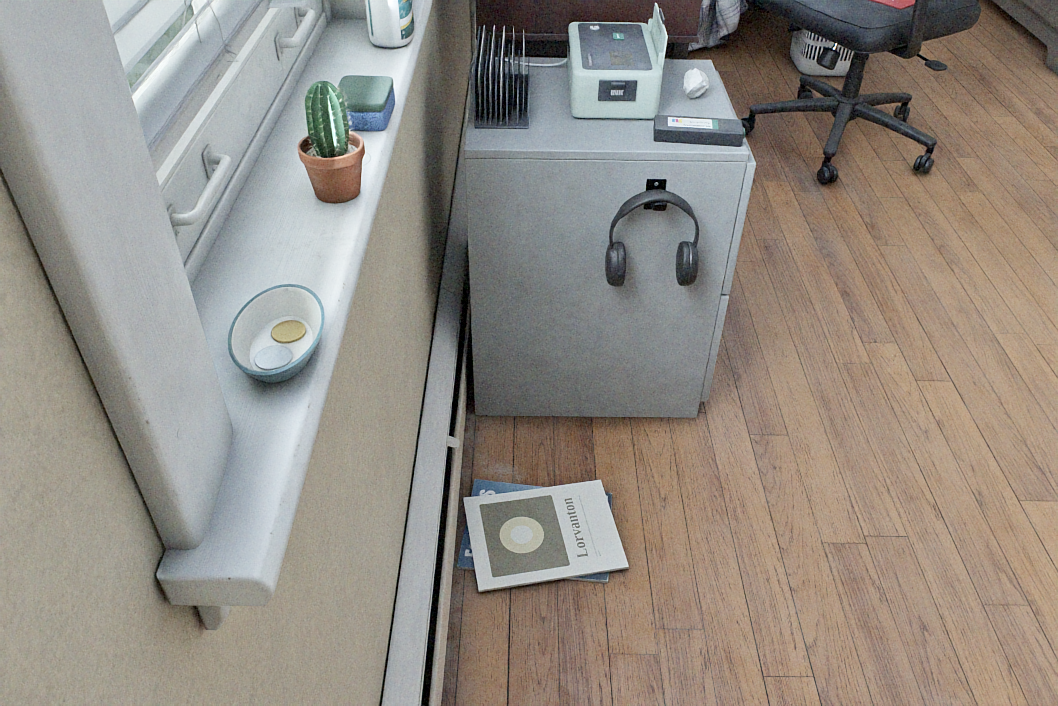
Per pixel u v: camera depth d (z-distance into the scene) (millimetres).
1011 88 3207
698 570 1545
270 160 771
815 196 2573
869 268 2286
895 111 2953
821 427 1827
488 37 1581
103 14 350
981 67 3358
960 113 3033
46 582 338
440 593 1354
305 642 743
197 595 443
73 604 359
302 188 734
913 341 2053
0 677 309
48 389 338
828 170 2602
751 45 3502
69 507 355
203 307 605
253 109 769
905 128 2670
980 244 2384
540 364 1744
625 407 1823
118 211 355
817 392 1911
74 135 319
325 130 675
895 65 3361
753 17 3756
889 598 1506
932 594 1513
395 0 942
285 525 469
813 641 1440
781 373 1958
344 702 909
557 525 1597
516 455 1753
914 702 1360
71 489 356
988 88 3204
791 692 1370
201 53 535
